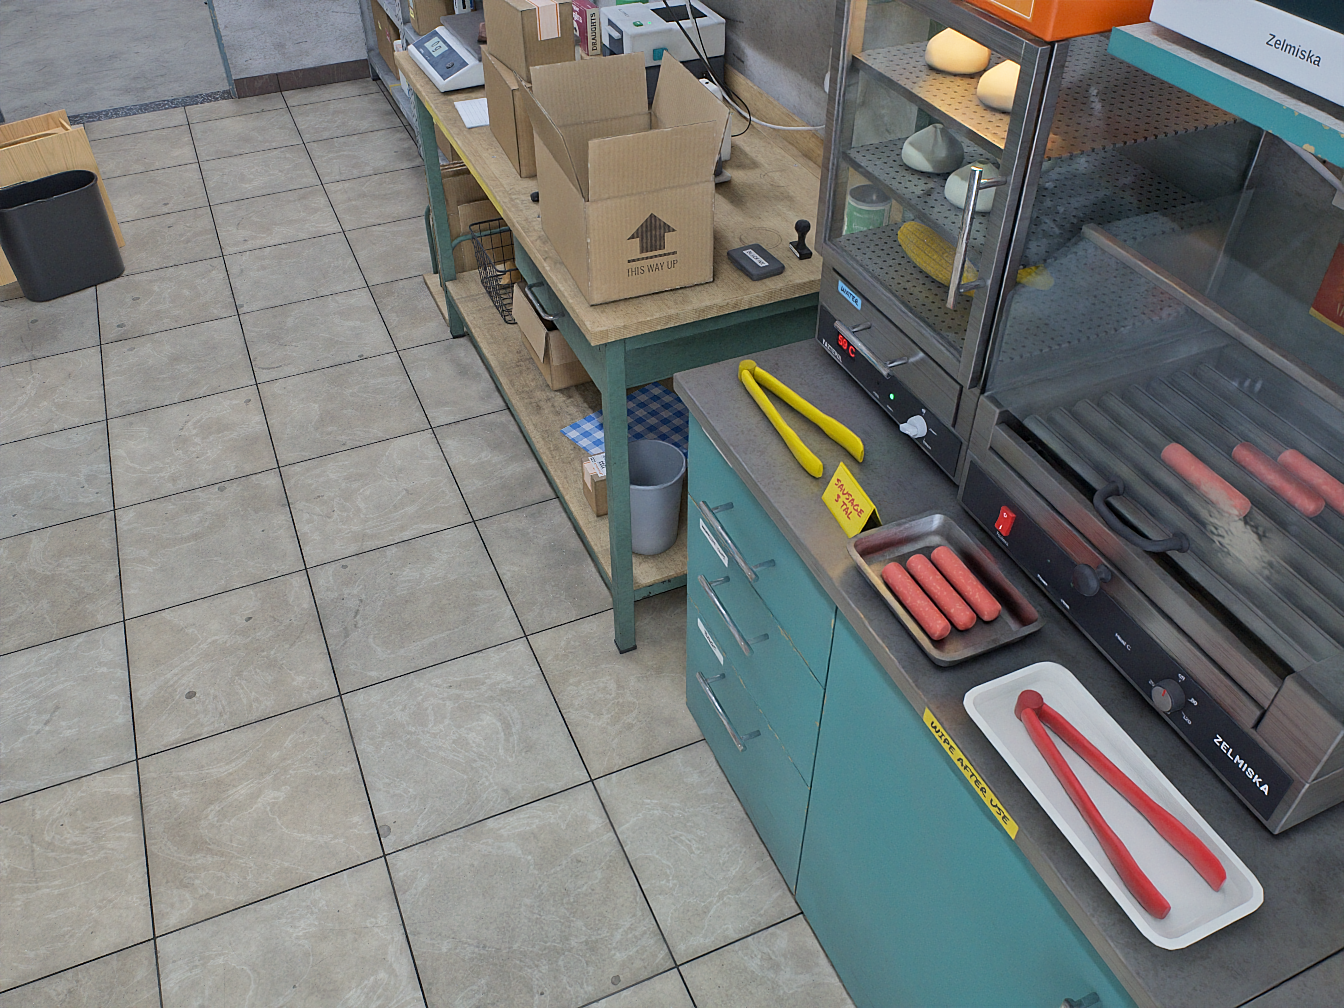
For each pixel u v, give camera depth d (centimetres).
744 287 185.8
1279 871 100.2
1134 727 112.6
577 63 185.8
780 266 187.8
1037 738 109.3
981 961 123.9
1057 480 117.6
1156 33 99.2
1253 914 97.1
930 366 136.3
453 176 311.3
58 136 336.0
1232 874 98.7
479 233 313.8
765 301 186.4
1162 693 107.7
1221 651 101.3
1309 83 84.9
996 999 123.0
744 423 151.1
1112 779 105.8
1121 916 97.2
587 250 174.0
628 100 192.2
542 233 200.3
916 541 132.7
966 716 113.8
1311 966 93.7
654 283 182.2
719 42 240.6
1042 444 123.3
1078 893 98.9
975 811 115.7
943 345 130.8
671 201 173.6
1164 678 109.4
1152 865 100.8
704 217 177.6
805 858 170.7
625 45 236.0
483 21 263.5
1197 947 94.9
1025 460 121.3
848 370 156.5
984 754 110.3
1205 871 98.5
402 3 378.9
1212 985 92.4
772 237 198.9
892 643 121.3
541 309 202.5
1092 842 102.6
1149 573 107.6
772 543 147.9
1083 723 112.7
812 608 141.4
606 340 177.9
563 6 201.8
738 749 187.5
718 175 214.3
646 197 171.5
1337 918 96.7
